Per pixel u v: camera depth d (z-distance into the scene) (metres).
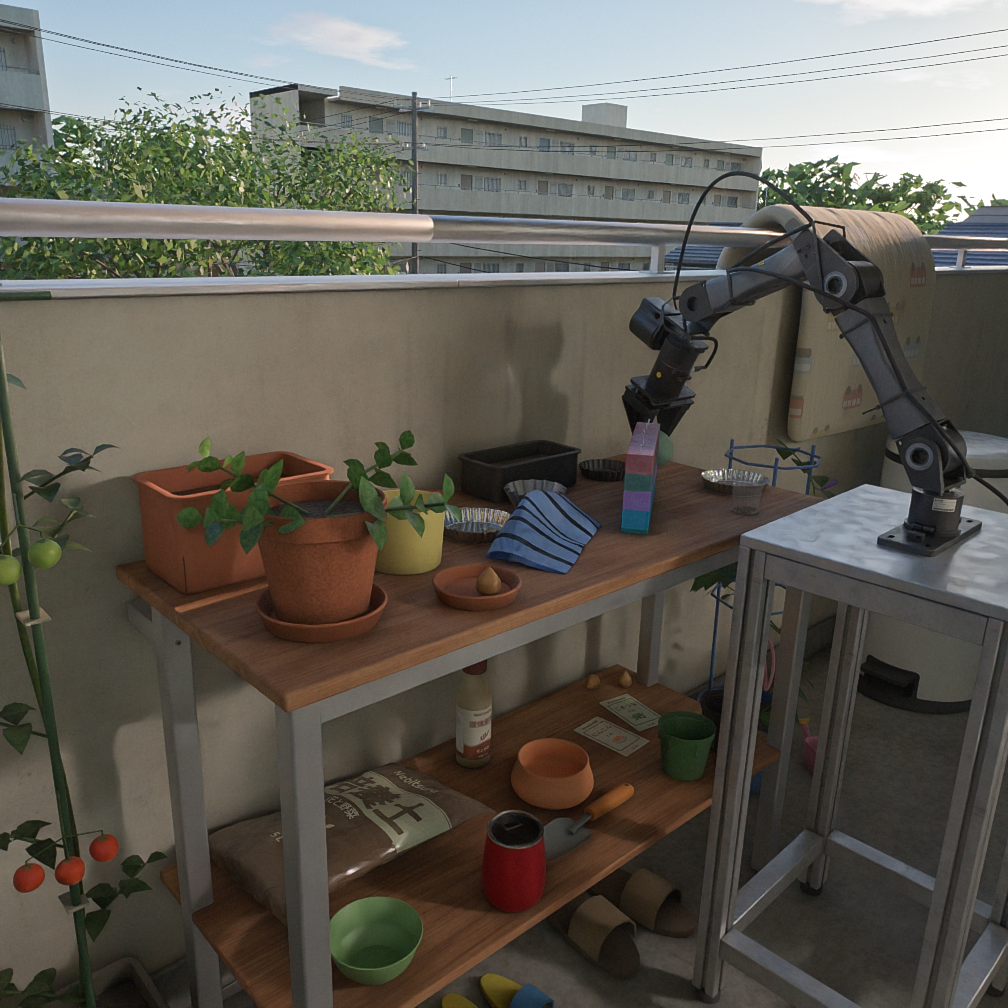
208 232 1.208
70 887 0.984
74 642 1.157
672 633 2.127
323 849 0.933
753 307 2.035
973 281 2.843
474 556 1.217
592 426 1.752
